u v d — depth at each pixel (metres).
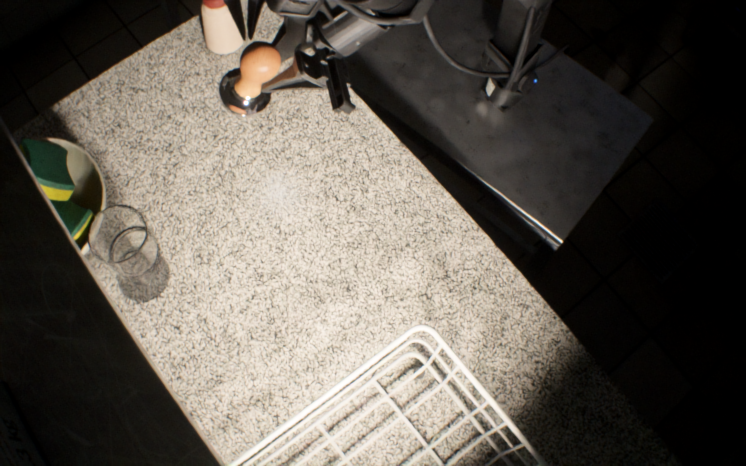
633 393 1.736
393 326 0.858
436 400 0.827
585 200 1.025
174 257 0.887
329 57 0.626
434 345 0.850
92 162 0.878
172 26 1.434
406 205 0.913
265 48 0.631
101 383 0.361
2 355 0.365
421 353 0.846
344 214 0.908
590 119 1.075
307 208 0.911
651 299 1.824
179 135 0.949
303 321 0.859
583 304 1.819
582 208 1.021
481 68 1.106
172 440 0.351
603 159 1.050
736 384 1.740
